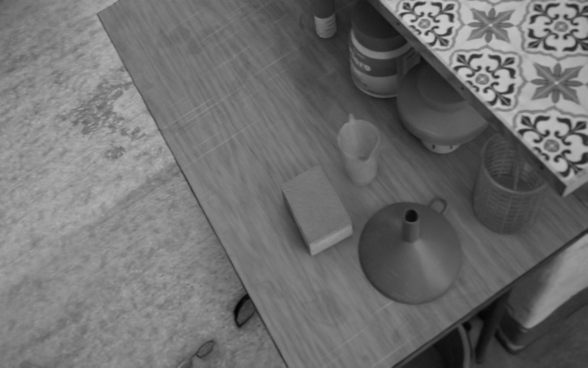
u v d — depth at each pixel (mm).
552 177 574
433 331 757
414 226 736
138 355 1577
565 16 646
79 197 1880
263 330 1532
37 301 1729
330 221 825
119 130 1978
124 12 1195
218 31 1108
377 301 793
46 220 1865
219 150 974
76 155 1968
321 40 1039
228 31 1102
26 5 2423
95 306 1678
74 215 1850
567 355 1342
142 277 1688
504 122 600
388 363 751
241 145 968
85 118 2040
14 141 2064
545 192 735
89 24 2275
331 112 959
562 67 616
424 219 801
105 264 1737
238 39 1086
